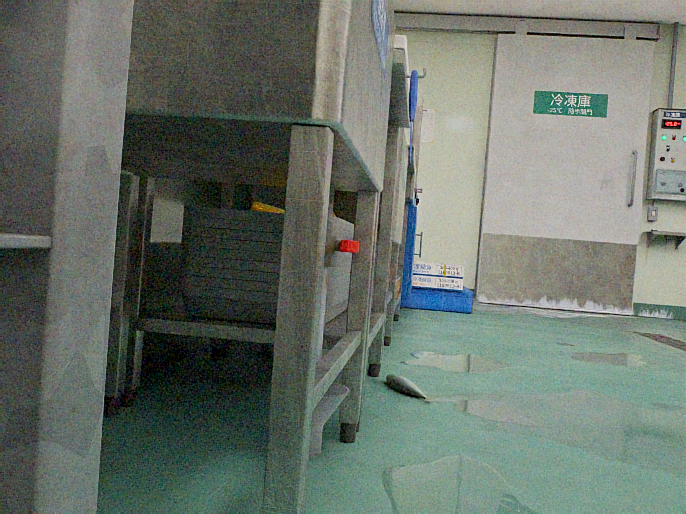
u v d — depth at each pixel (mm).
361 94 798
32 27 155
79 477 172
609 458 1347
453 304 4656
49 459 157
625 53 5638
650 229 5755
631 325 4743
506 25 5829
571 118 5694
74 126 156
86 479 176
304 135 645
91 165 165
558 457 1327
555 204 5716
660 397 2057
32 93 155
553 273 5720
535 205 5735
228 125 684
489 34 5900
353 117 737
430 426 1493
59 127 154
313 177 644
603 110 5662
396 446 1317
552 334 3696
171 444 1215
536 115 5728
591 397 1973
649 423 1689
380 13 952
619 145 5650
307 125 645
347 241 1180
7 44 155
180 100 647
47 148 155
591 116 5674
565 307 5711
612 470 1267
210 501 966
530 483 1156
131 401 1453
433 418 1569
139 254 1438
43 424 156
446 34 5944
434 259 5973
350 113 707
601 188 5670
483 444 1380
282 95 636
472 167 5927
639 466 1306
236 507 952
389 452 1274
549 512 1027
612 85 5653
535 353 2853
